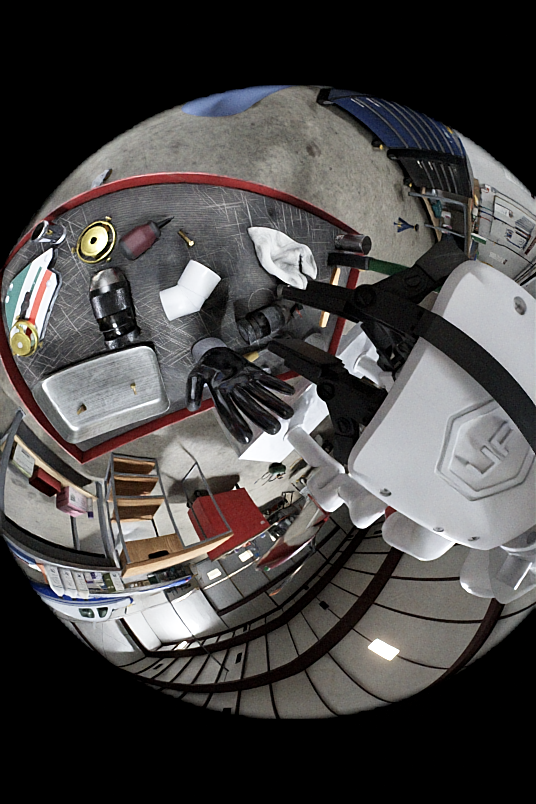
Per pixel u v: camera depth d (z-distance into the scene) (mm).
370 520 315
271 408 192
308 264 271
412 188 754
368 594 3933
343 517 14612
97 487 843
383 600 3328
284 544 1249
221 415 170
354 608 3476
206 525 1798
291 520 5893
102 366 160
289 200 165
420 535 154
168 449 1368
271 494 5623
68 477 590
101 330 119
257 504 5398
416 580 3122
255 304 300
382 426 52
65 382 115
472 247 1276
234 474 2636
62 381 109
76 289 76
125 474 894
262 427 168
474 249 1334
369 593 3965
